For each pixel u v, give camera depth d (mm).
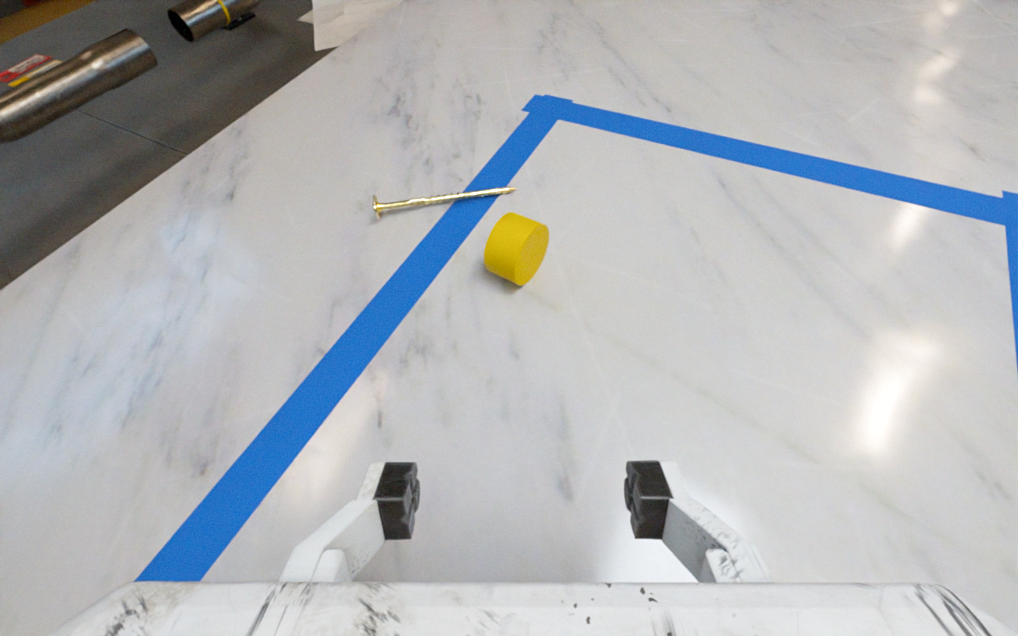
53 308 396
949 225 371
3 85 808
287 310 374
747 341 325
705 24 593
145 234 443
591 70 550
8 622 260
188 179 488
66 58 852
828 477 269
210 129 671
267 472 298
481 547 262
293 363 344
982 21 544
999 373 297
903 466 269
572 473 282
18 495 302
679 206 407
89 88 581
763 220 390
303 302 378
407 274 386
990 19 545
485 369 329
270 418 320
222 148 517
